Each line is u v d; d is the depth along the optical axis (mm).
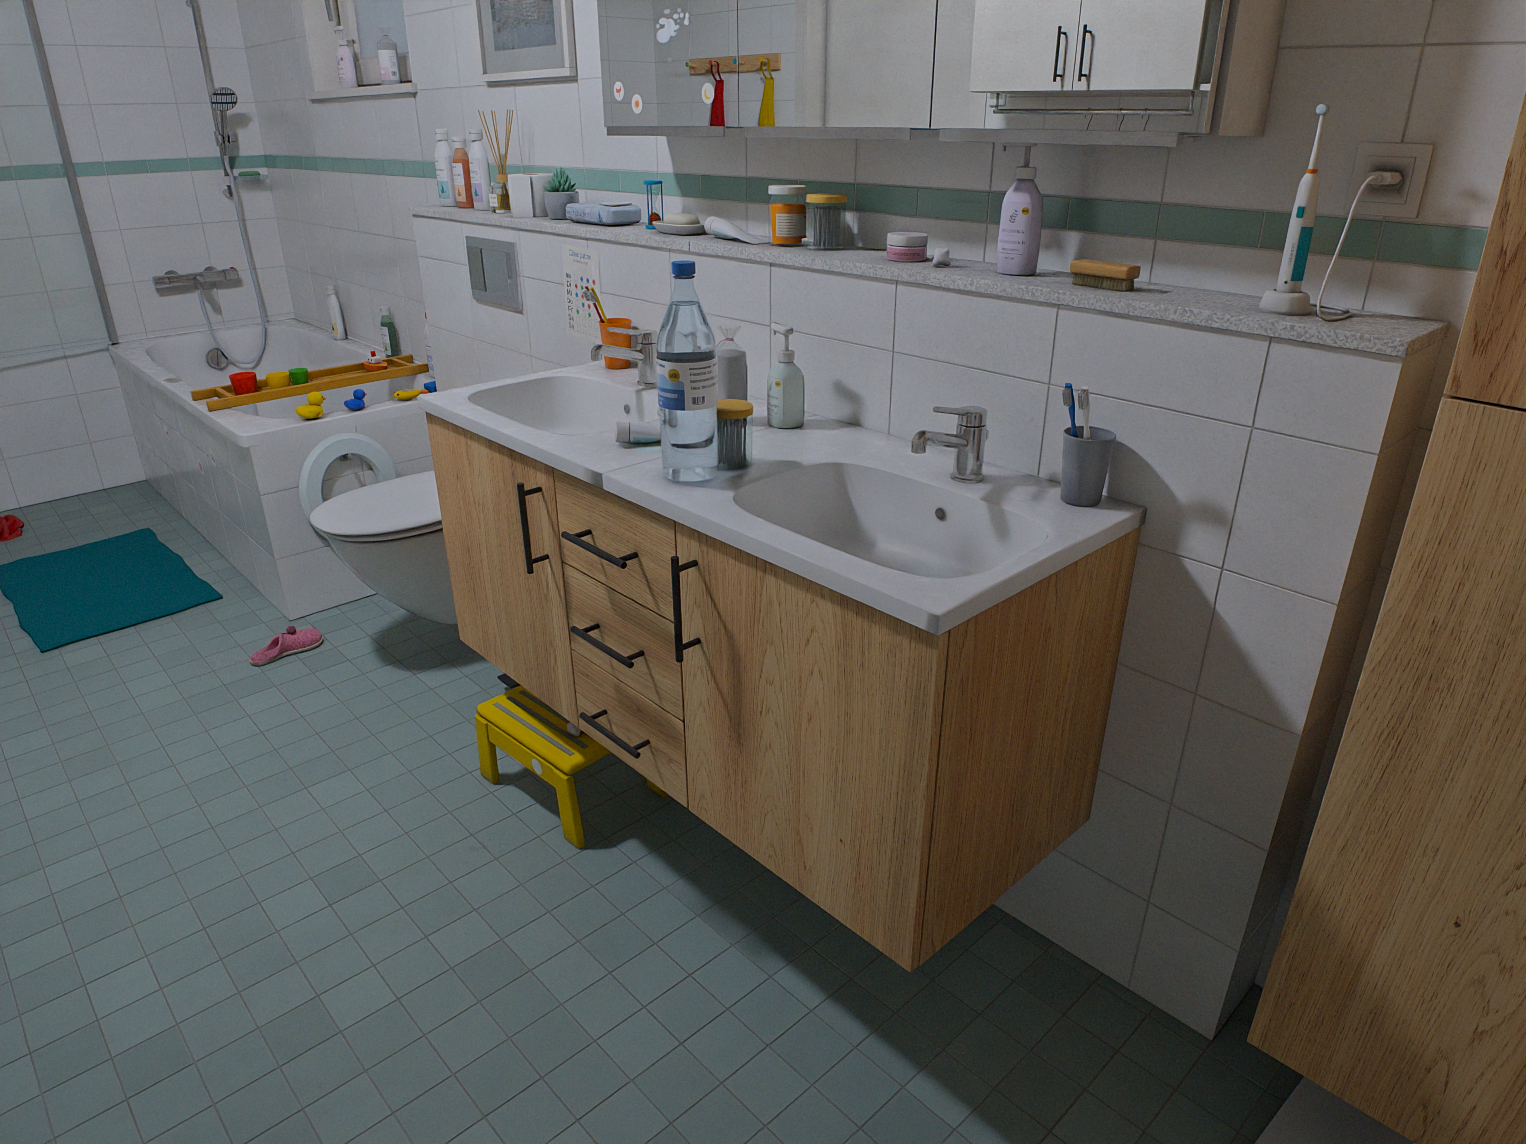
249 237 4006
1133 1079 1494
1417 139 1143
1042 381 1431
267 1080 1486
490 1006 1622
